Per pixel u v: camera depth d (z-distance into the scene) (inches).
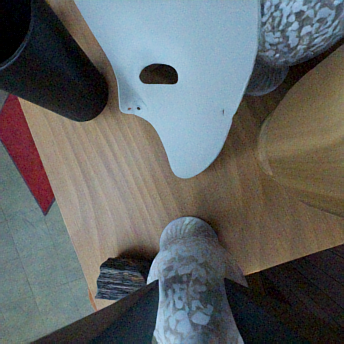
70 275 44.19
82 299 43.89
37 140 7.57
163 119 6.45
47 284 44.78
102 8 4.14
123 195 7.21
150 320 2.63
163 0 3.67
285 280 26.04
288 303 27.73
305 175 3.03
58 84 4.68
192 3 3.14
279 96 6.62
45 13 3.70
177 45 4.26
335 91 2.34
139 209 7.14
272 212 6.65
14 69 3.65
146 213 7.11
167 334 3.11
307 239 6.53
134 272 5.59
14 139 45.35
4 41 5.00
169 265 3.79
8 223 45.79
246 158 6.74
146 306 2.55
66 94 5.15
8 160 45.75
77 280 44.00
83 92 5.63
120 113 7.21
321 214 6.48
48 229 44.80
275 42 4.05
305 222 6.54
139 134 7.14
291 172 3.39
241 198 6.76
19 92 4.41
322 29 3.52
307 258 17.55
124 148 7.20
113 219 7.25
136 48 4.73
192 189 6.94
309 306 21.48
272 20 3.78
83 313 43.88
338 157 2.29
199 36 3.40
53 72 4.32
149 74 7.09
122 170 7.21
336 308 16.05
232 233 6.79
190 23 3.47
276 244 6.64
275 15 3.68
